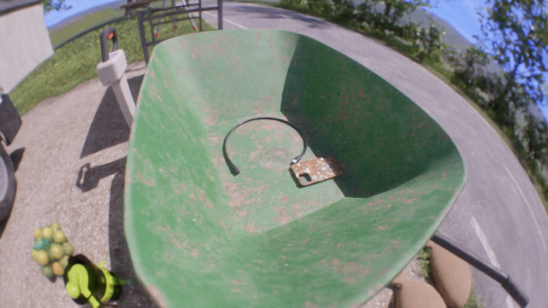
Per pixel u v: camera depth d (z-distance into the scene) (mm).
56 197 666
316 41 652
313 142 618
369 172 507
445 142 315
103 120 1135
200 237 249
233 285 176
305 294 151
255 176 509
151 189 200
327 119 638
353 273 155
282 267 230
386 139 462
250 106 685
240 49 676
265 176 512
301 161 558
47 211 593
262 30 708
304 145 605
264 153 566
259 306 139
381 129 474
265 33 712
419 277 602
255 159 548
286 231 394
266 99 707
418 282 538
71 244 516
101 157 904
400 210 258
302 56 715
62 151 891
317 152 589
